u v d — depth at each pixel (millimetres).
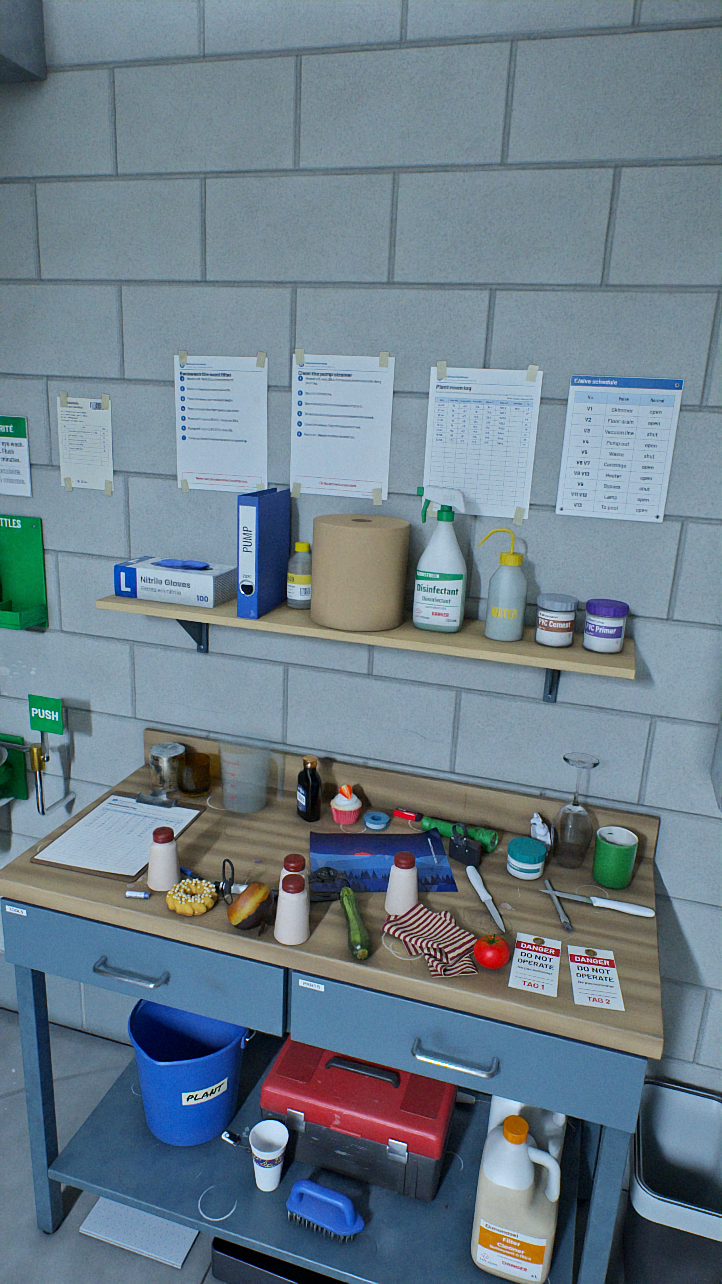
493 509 1635
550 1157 1535
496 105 1451
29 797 2192
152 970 1474
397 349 1610
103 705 2042
